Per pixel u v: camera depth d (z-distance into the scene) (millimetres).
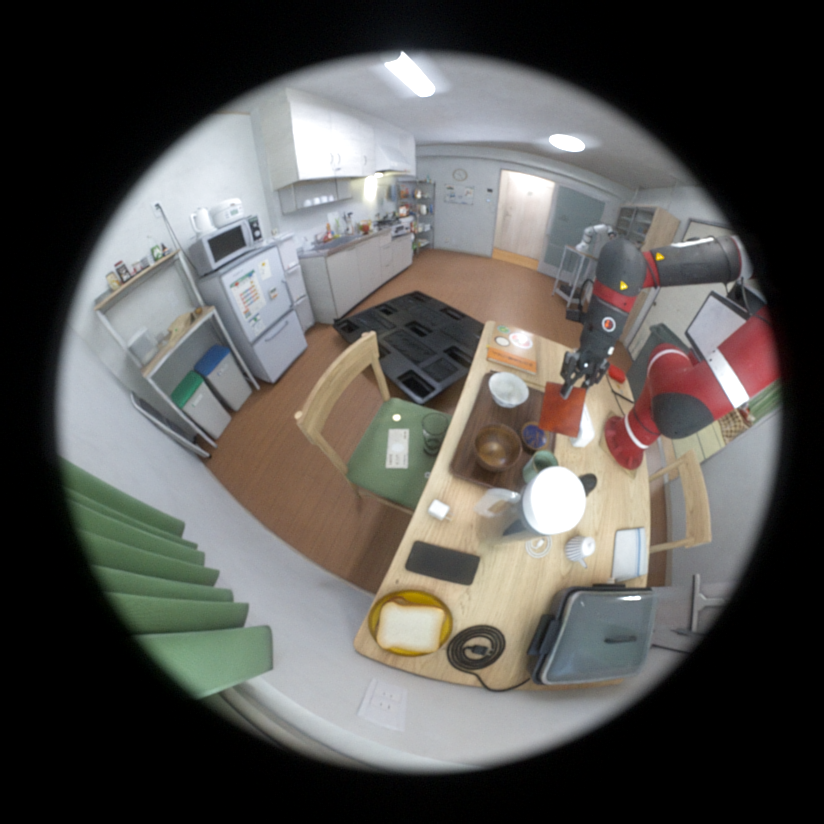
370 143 1142
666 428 246
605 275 233
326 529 1043
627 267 194
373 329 1813
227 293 905
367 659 262
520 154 1652
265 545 706
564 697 137
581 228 2341
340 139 875
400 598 334
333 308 1963
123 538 79
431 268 3102
